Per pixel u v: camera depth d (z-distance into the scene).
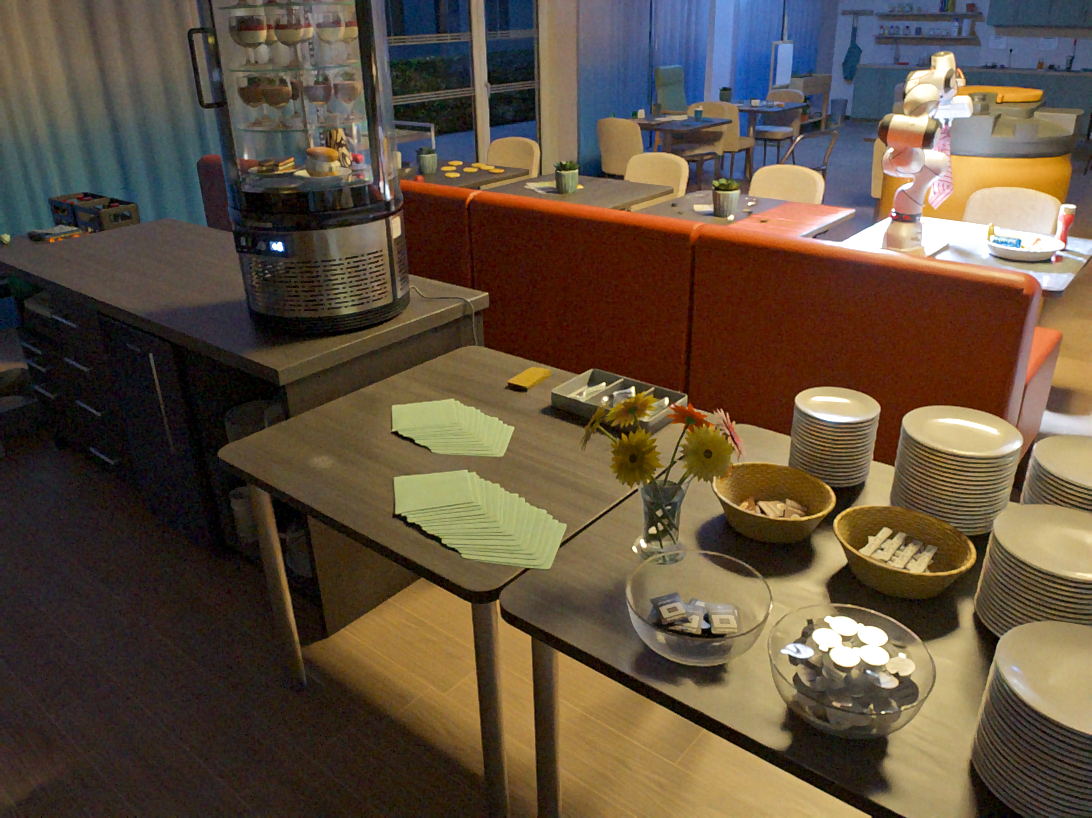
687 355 3.101
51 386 3.399
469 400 2.250
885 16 12.868
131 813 1.970
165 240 3.436
